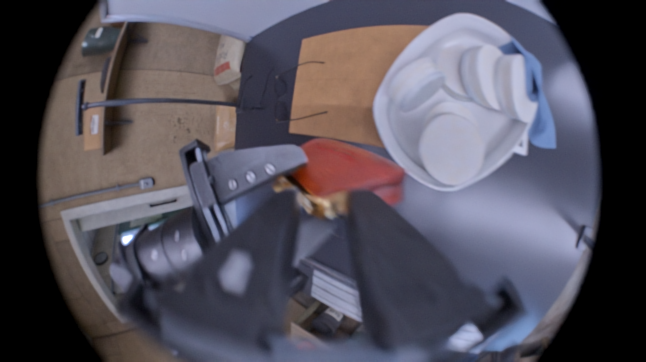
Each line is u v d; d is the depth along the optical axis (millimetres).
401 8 250
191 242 94
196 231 101
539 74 71
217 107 1157
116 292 790
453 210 278
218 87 1275
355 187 113
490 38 135
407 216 338
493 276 213
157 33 602
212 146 1398
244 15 402
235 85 1256
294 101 469
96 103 162
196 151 120
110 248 1341
